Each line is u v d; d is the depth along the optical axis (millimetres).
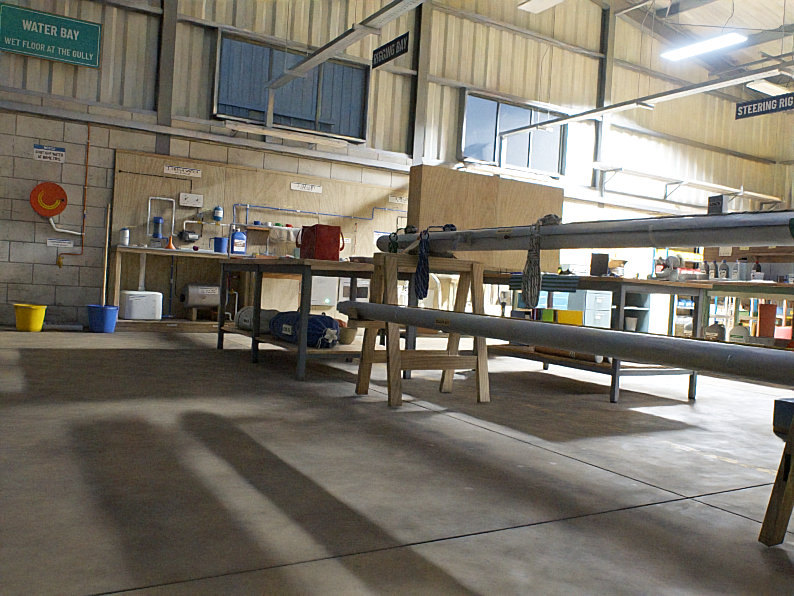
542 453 2886
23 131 7077
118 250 7120
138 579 1483
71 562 1545
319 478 2328
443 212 6529
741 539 1966
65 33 7243
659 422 3777
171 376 4359
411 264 3919
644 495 2355
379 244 4408
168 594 1423
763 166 13931
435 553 1734
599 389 4972
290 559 1642
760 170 13839
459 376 5230
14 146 7042
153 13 7834
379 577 1572
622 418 3835
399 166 9279
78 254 7375
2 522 1753
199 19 7963
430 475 2449
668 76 12092
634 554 1805
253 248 8317
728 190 12516
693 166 12813
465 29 10029
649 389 5135
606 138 11334
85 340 6120
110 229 7552
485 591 1532
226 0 8280
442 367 3922
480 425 3401
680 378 5987
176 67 7998
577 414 3878
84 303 7454
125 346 5850
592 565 1715
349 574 1578
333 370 5133
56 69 7365
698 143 12591
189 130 7856
